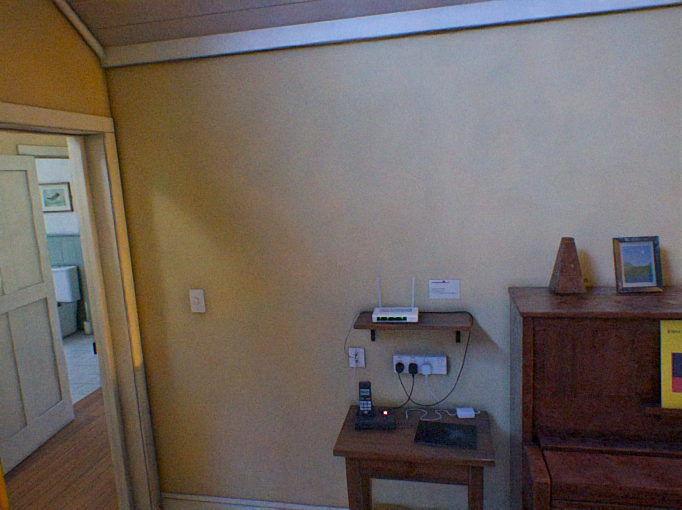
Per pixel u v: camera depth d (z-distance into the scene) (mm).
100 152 2286
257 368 2403
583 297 1840
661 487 1508
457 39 1971
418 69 2020
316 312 2291
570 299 1823
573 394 1750
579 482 1555
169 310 2447
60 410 3693
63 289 5969
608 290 1917
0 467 1375
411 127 2065
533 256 2053
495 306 2120
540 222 2025
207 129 2247
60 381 3706
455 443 1926
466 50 1971
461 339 2175
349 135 2122
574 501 1566
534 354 1754
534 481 1581
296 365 2358
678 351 1636
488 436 1978
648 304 1710
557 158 1971
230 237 2315
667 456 1660
